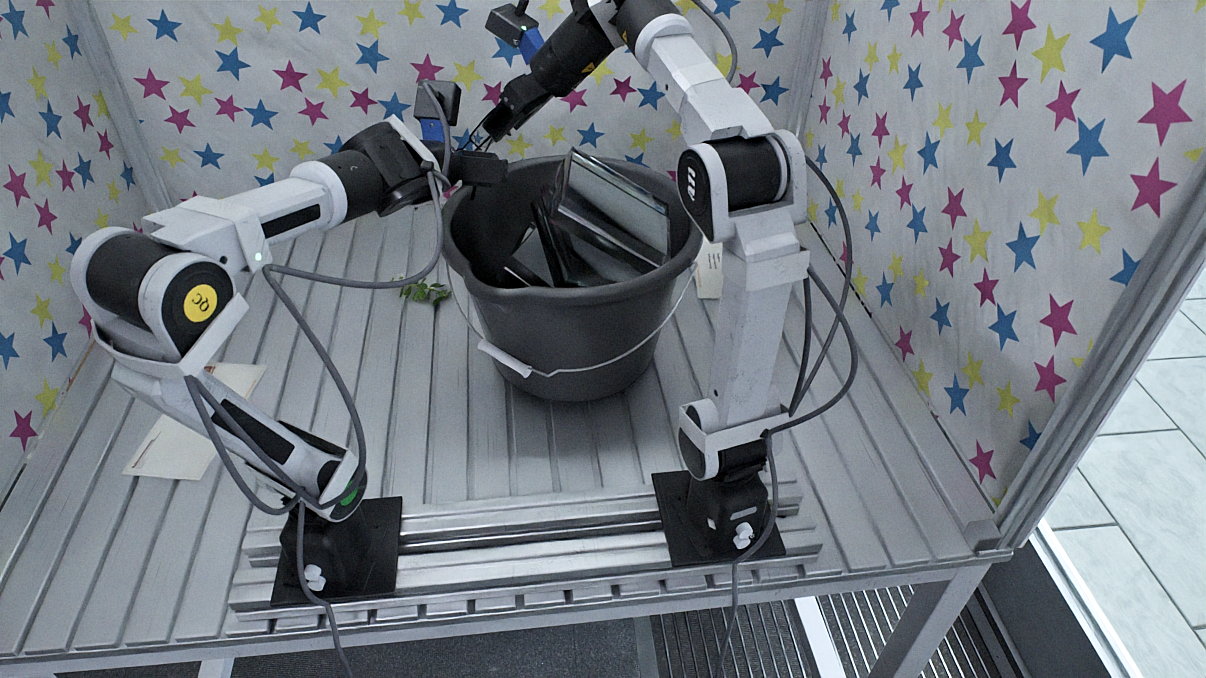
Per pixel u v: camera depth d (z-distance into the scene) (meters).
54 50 1.094
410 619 0.815
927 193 1.019
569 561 0.818
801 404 1.059
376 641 0.856
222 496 0.929
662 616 1.730
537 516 0.863
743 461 0.765
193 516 0.906
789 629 1.707
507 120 0.852
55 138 1.085
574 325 0.910
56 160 1.085
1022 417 0.855
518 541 0.879
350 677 0.784
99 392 1.074
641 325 0.960
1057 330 0.787
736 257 0.621
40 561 0.854
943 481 0.955
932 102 0.988
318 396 1.076
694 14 1.289
